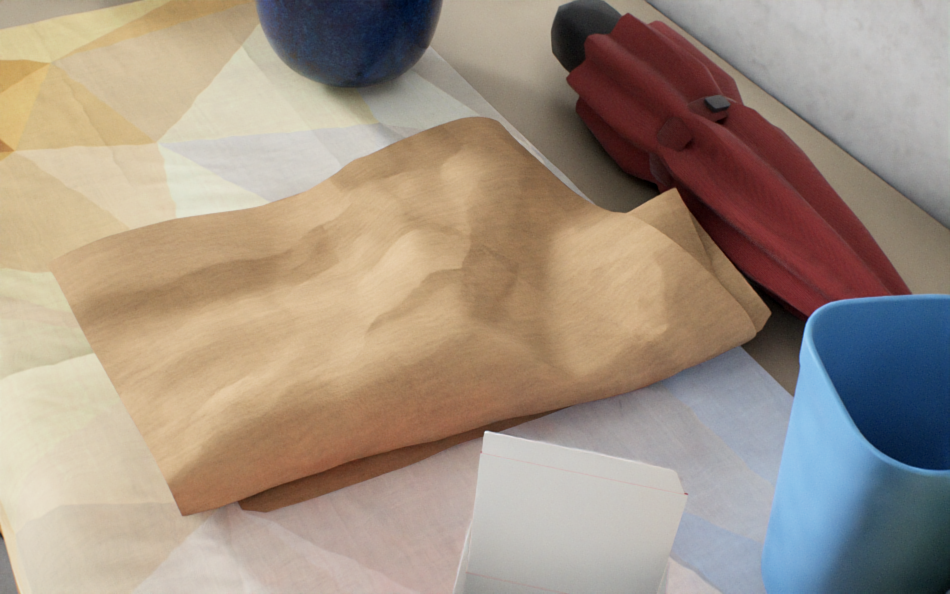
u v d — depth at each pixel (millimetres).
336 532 382
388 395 387
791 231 450
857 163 558
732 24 614
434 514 390
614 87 522
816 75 575
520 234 475
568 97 582
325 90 569
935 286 496
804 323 473
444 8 637
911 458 367
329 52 531
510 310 440
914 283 497
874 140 556
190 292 444
